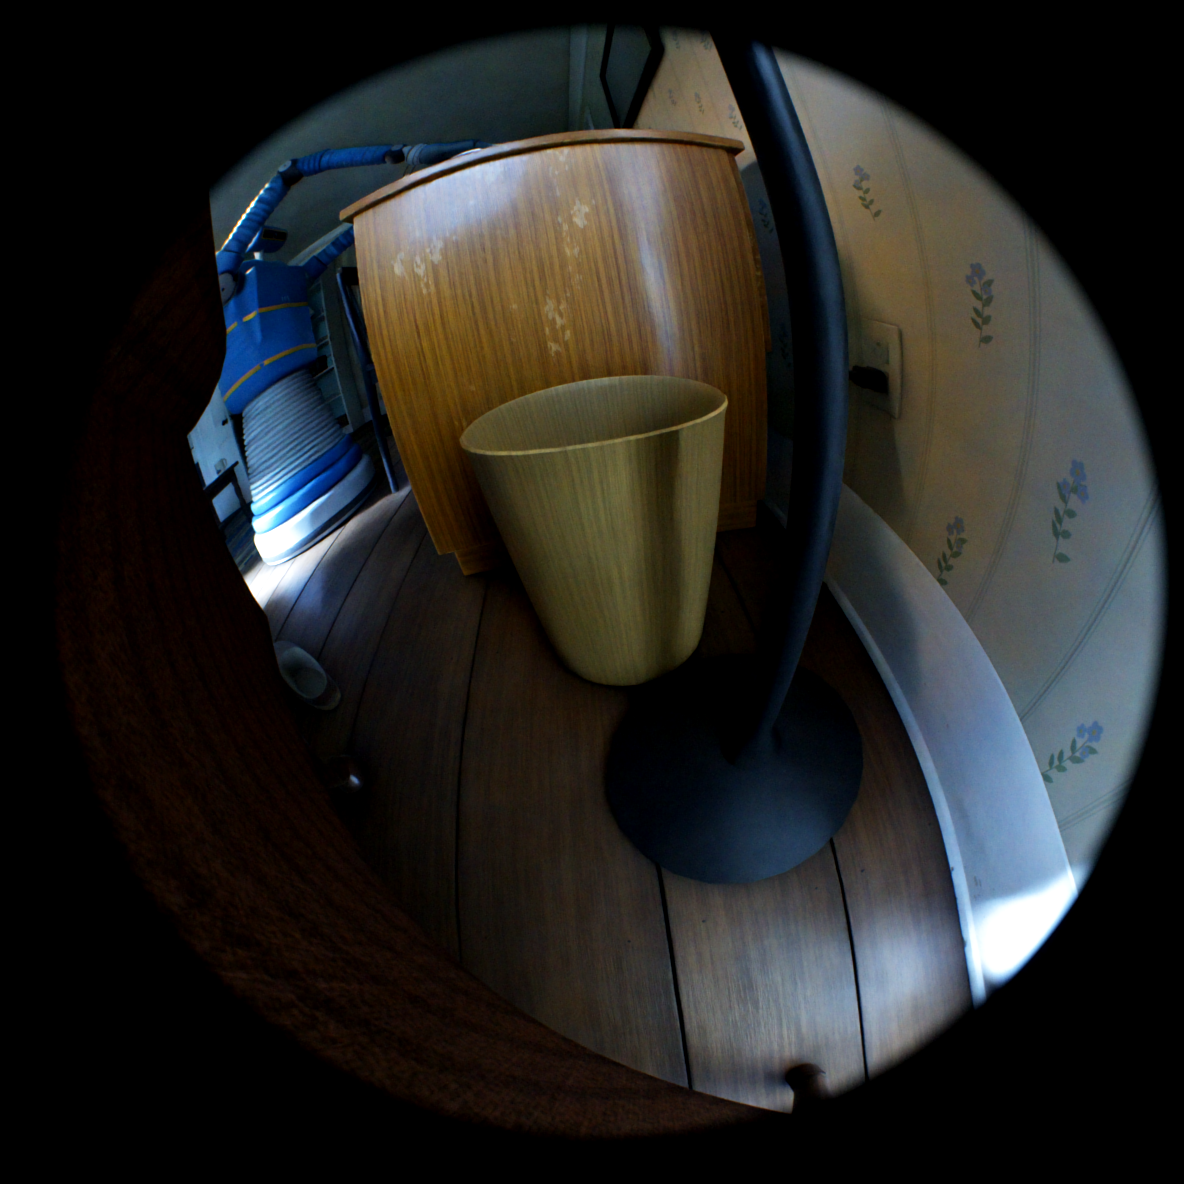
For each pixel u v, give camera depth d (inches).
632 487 10.85
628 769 13.94
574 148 8.25
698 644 19.44
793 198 2.45
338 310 83.38
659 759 13.66
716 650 18.95
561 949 8.56
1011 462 5.49
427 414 18.79
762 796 11.31
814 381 4.73
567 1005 6.16
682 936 8.60
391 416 18.37
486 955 8.07
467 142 12.27
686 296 15.82
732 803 11.44
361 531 36.95
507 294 15.00
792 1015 3.84
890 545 14.36
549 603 15.05
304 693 18.81
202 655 2.75
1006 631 6.85
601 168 9.60
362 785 14.18
